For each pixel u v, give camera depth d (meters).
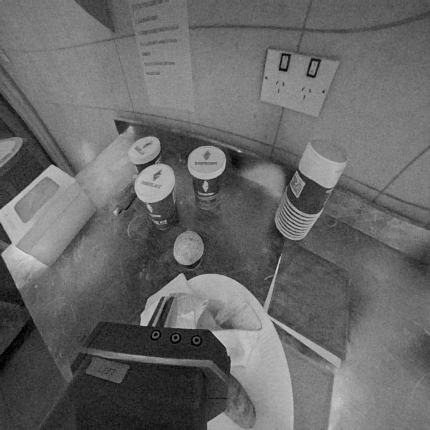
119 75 0.492
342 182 0.351
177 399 0.069
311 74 0.254
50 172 0.411
